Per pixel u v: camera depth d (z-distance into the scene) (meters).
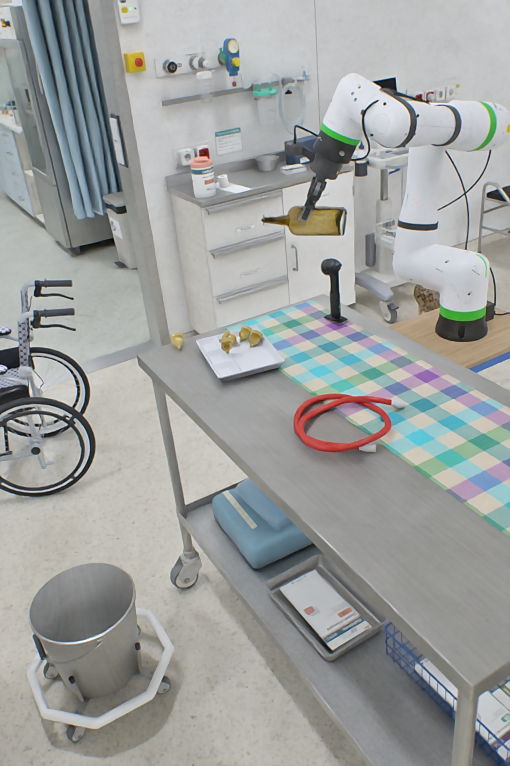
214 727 1.963
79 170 5.036
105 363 3.924
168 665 2.154
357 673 1.728
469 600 1.138
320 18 3.690
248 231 3.524
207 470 2.990
